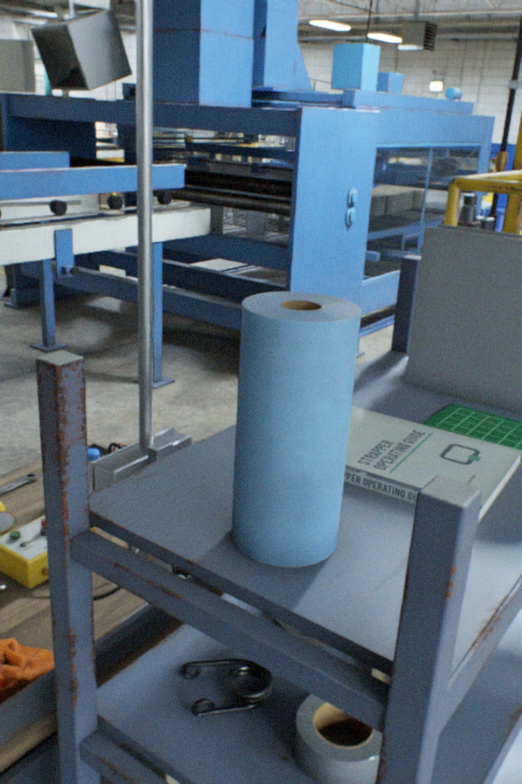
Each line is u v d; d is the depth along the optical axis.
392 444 1.079
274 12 5.578
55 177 3.903
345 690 0.673
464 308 1.281
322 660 0.702
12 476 1.843
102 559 0.846
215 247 5.143
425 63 19.267
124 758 0.970
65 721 0.987
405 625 0.606
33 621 1.336
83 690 0.969
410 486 0.959
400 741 0.642
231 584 0.780
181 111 5.009
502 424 1.213
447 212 1.503
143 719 1.008
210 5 5.115
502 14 17.867
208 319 5.358
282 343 0.719
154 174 4.481
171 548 0.831
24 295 6.620
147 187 1.084
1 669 1.174
